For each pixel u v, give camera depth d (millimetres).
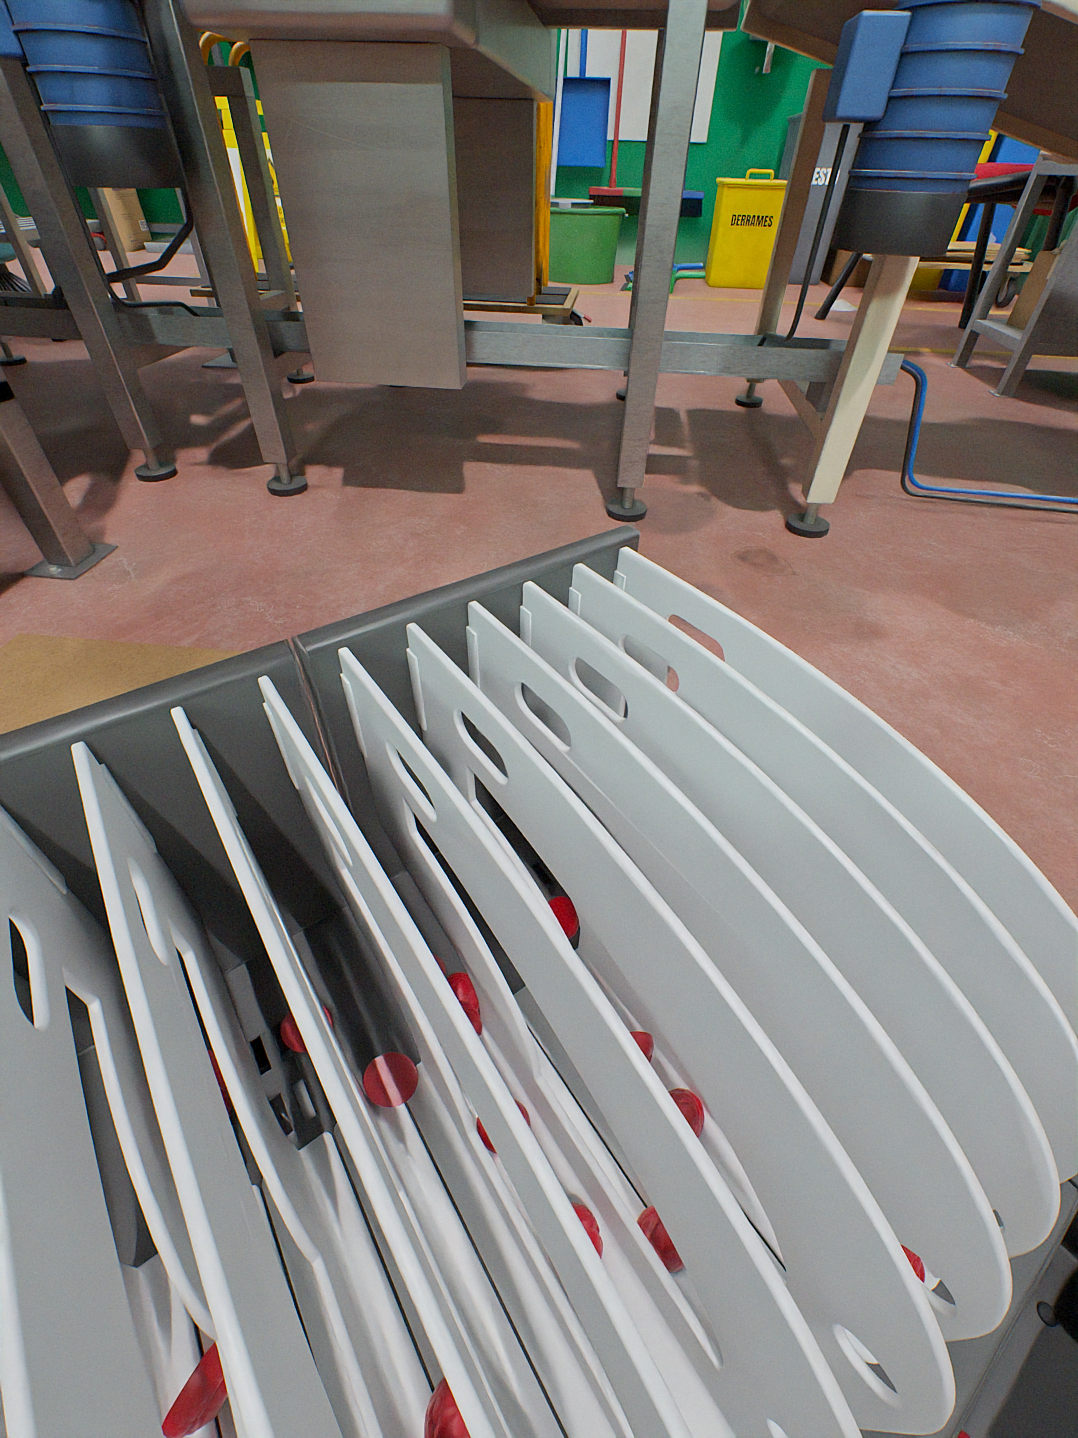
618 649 254
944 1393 149
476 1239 241
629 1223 218
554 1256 160
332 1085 139
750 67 2757
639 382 832
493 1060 288
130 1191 251
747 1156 188
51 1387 111
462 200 1273
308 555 851
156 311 996
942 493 1069
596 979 318
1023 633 750
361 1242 239
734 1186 255
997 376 1691
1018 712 640
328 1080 139
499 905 196
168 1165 210
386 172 675
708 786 235
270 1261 150
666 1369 216
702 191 2989
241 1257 131
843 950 209
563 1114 242
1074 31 674
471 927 248
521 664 257
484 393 1453
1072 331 1439
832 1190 156
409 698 291
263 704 244
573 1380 213
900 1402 170
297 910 327
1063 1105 197
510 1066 283
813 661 697
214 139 730
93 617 728
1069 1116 197
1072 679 684
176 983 183
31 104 749
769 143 2912
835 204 2696
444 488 1033
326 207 702
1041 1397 278
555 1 1001
